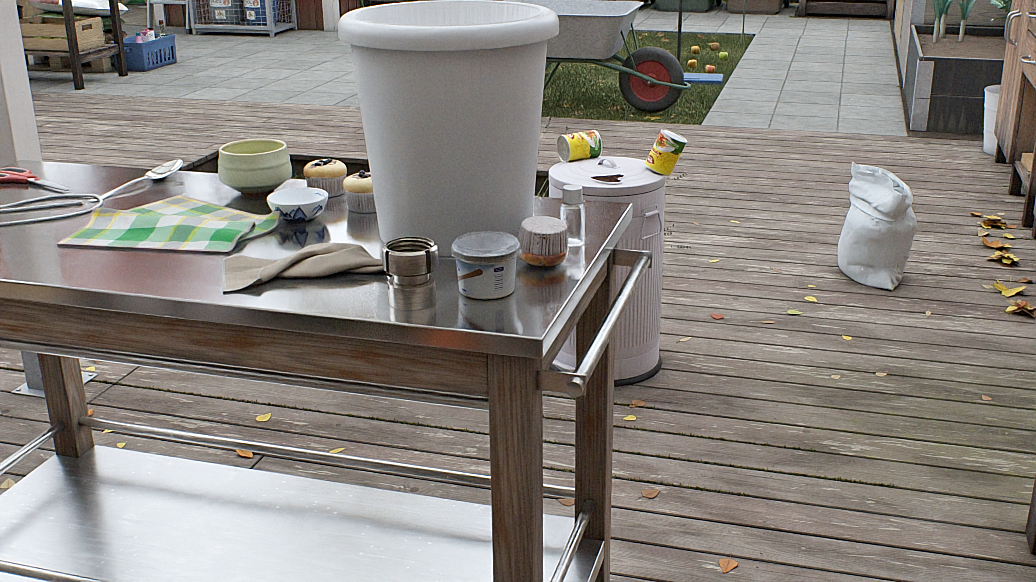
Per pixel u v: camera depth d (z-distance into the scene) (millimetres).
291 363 1437
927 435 2753
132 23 9994
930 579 2204
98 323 1504
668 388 3017
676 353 3226
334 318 1364
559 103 6586
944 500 2475
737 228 4297
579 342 1824
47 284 1476
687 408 2905
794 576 2221
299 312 1376
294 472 2622
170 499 2087
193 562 1898
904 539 2336
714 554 2304
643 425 2822
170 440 2775
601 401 1852
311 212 1695
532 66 1505
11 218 1754
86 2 7687
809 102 6468
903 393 2970
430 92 1455
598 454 1890
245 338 1443
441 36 1408
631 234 2888
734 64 7795
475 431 2802
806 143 5547
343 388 1444
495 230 1562
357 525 2001
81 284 1474
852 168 3768
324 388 1454
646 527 2392
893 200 3557
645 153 5393
